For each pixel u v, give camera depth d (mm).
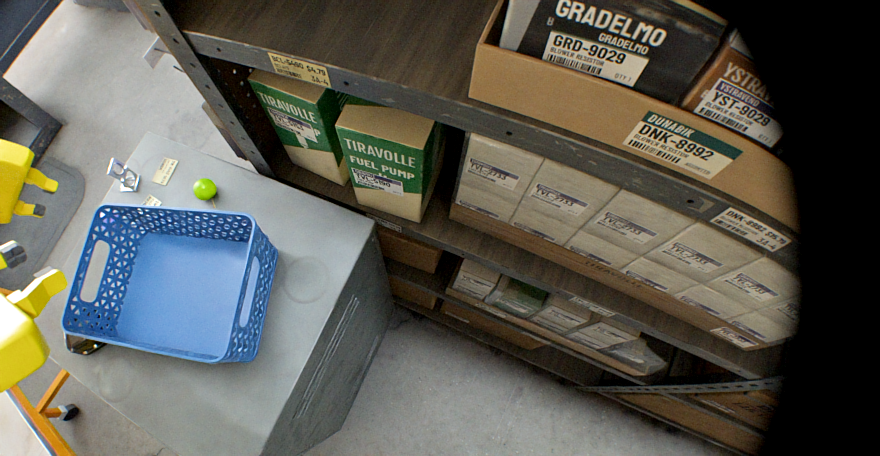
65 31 2205
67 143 1894
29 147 1816
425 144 432
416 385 1312
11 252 318
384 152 466
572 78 246
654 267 454
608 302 548
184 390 586
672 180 269
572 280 565
